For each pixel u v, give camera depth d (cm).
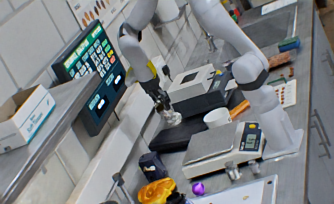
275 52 305.7
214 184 219.1
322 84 313.9
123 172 248.7
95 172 218.9
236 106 266.1
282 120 213.3
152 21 323.4
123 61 280.5
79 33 252.2
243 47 211.8
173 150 258.9
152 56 311.9
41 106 173.6
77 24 252.8
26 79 208.9
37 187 195.7
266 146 223.2
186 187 226.2
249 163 212.0
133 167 257.6
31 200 190.9
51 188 202.2
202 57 349.2
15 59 206.7
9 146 162.4
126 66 281.7
